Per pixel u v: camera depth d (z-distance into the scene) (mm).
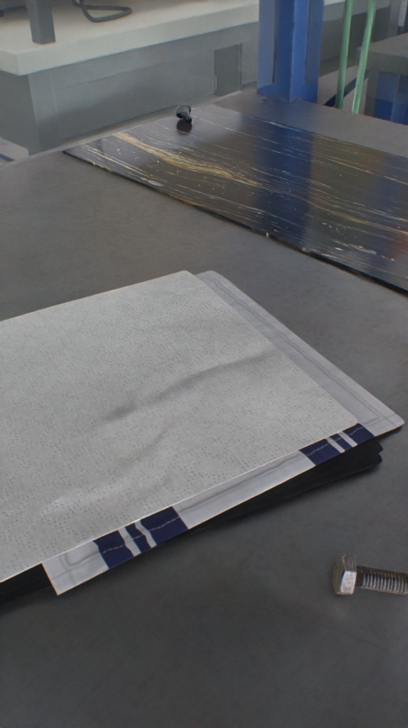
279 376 410
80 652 276
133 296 490
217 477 344
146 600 294
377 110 1188
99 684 265
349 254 539
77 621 287
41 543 313
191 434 371
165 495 335
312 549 314
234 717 253
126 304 481
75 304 484
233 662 271
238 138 769
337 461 354
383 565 306
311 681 264
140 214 617
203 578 303
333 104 1826
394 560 308
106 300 487
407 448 366
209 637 280
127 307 478
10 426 379
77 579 299
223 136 776
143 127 809
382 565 306
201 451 360
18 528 321
